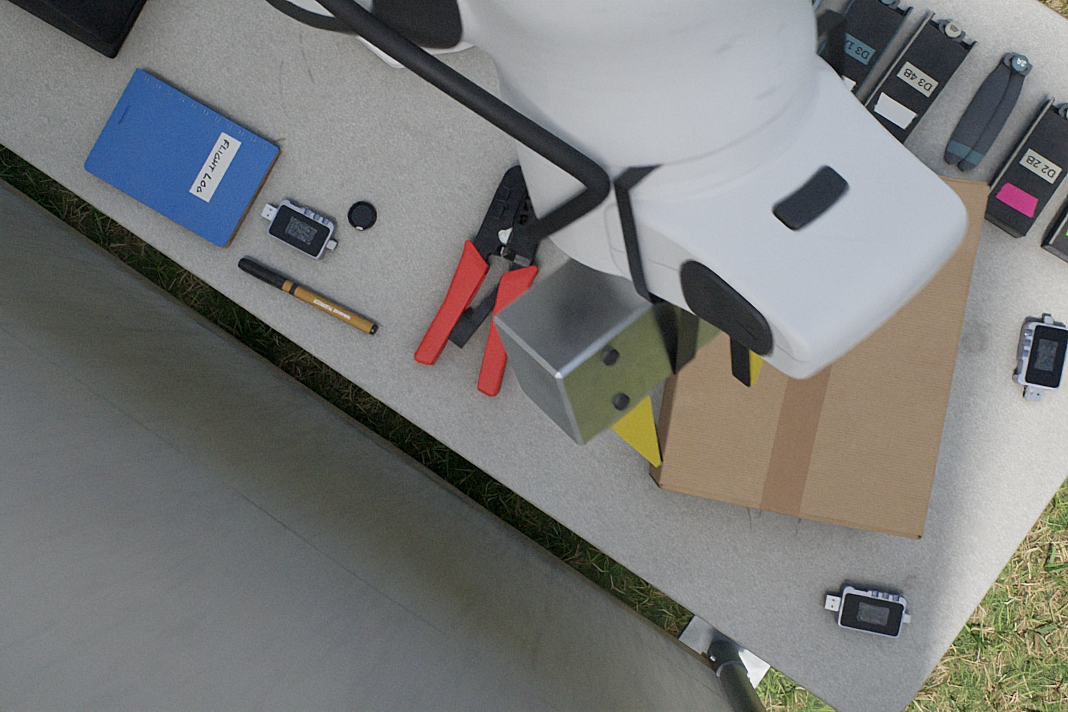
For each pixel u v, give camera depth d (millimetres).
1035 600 1521
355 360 840
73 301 1156
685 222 243
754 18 215
